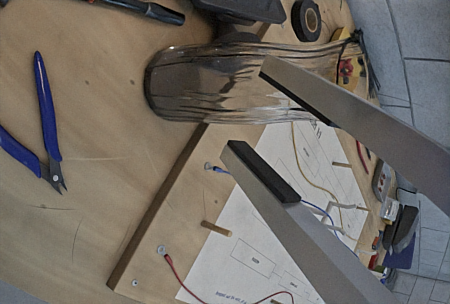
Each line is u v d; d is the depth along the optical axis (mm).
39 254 251
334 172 662
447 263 1804
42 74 232
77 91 270
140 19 307
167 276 353
